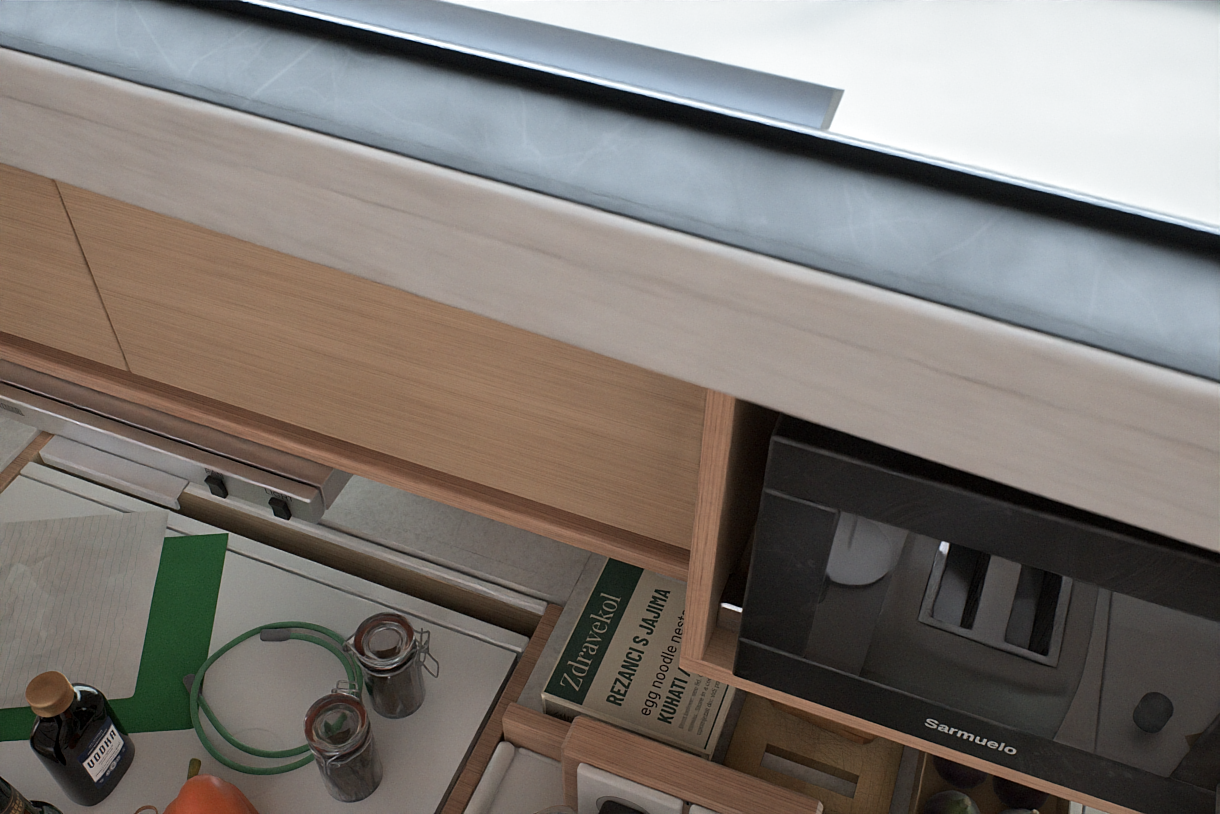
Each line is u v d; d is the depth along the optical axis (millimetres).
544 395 810
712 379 366
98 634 1059
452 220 340
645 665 988
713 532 698
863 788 942
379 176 337
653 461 815
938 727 729
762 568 685
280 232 413
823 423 359
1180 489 307
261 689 1024
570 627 1066
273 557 1124
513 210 321
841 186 296
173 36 362
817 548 653
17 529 1144
